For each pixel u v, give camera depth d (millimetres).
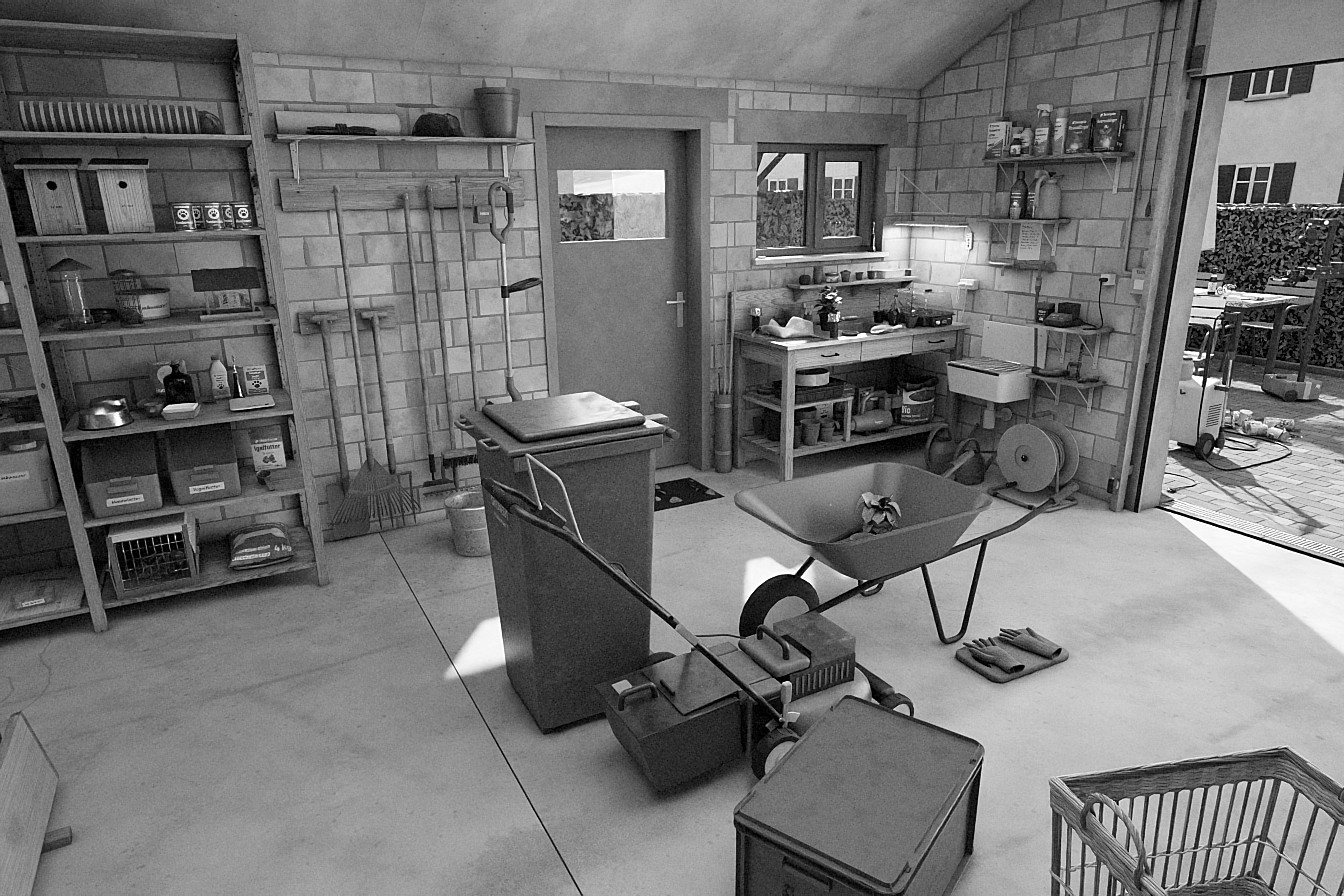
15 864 2040
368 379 4141
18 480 3165
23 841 2121
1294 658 3055
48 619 3283
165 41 3121
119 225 3142
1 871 1964
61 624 3454
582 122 4322
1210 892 1955
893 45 4703
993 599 3533
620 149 4633
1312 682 2906
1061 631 3268
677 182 4848
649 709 2373
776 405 4859
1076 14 4341
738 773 2499
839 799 1928
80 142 3185
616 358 4943
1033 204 4626
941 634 3155
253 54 3578
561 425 2447
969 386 4933
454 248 4182
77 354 3545
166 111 3133
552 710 2644
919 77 5152
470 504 4191
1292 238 7739
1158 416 4330
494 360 4425
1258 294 7299
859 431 5125
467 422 2641
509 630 2799
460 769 2536
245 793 2449
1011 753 2567
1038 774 2473
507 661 2912
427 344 4236
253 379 3796
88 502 3495
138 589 3432
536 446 2346
